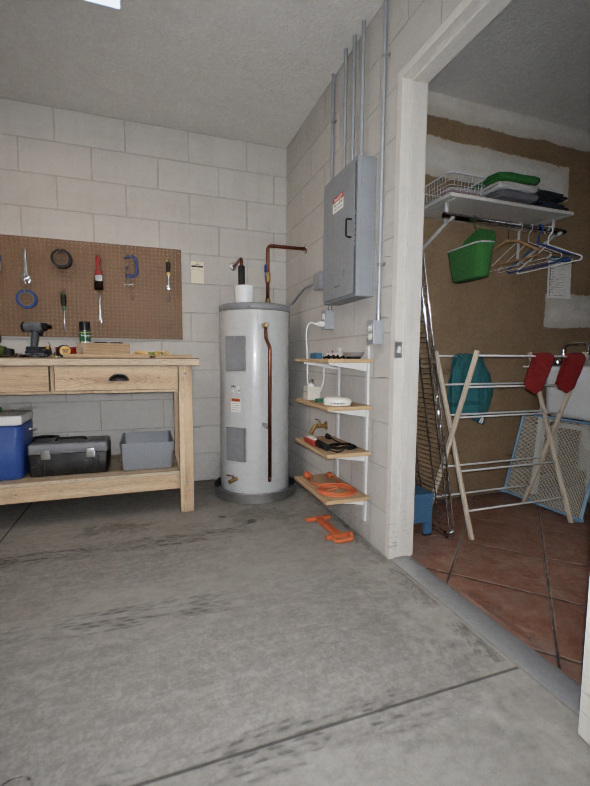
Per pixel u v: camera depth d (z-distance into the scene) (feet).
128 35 6.515
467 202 7.217
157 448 7.980
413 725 3.351
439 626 4.593
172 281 9.341
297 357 9.631
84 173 8.655
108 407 9.205
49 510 8.011
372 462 6.504
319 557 6.173
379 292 6.097
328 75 7.412
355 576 5.639
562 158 9.011
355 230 6.186
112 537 6.823
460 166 8.184
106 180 8.799
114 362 7.209
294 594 5.202
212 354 9.848
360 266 6.217
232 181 9.646
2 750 3.120
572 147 9.076
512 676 3.874
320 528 7.227
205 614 4.787
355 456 6.384
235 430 8.476
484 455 9.035
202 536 6.879
